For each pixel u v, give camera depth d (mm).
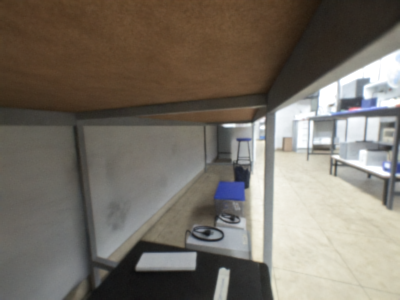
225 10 127
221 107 508
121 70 243
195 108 536
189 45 178
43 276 642
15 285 565
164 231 1277
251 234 1200
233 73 278
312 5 125
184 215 1500
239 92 436
